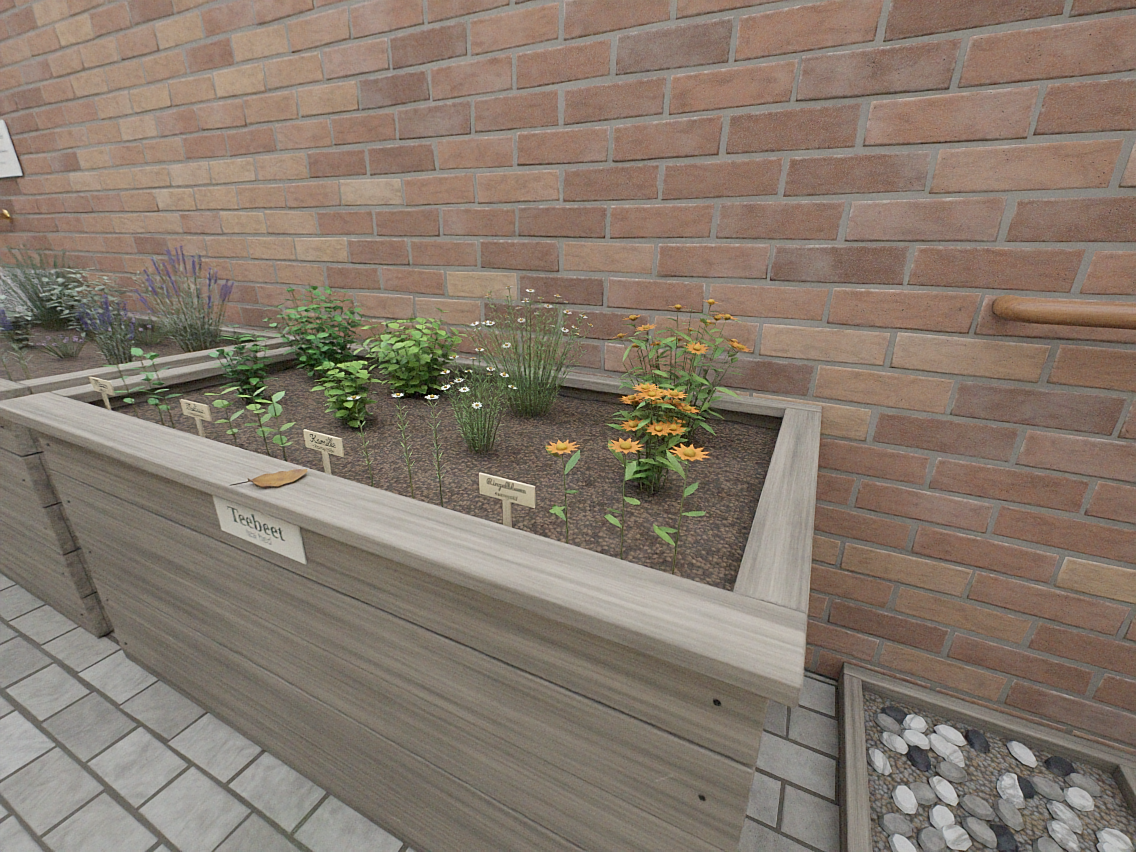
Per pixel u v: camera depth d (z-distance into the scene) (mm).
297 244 1648
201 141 1699
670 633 448
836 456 1110
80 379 1235
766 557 558
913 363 991
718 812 538
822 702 1220
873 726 1121
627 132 1090
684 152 1054
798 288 1041
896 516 1097
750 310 1096
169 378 1260
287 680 919
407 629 691
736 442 1036
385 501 666
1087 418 901
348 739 879
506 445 1003
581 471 892
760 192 1017
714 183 1048
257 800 992
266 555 806
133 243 2073
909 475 1059
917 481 1056
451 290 1433
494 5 1132
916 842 903
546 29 1100
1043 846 888
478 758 717
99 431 891
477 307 1410
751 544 582
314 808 980
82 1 1740
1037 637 1047
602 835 645
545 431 1083
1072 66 776
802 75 926
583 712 584
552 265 1268
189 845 916
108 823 950
